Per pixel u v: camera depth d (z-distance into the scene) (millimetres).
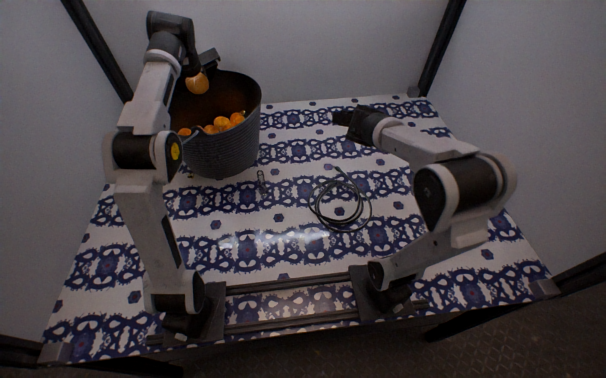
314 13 901
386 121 434
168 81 442
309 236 763
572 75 601
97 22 848
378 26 959
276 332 614
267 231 774
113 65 924
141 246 426
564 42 610
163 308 493
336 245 746
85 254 732
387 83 1145
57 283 664
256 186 875
